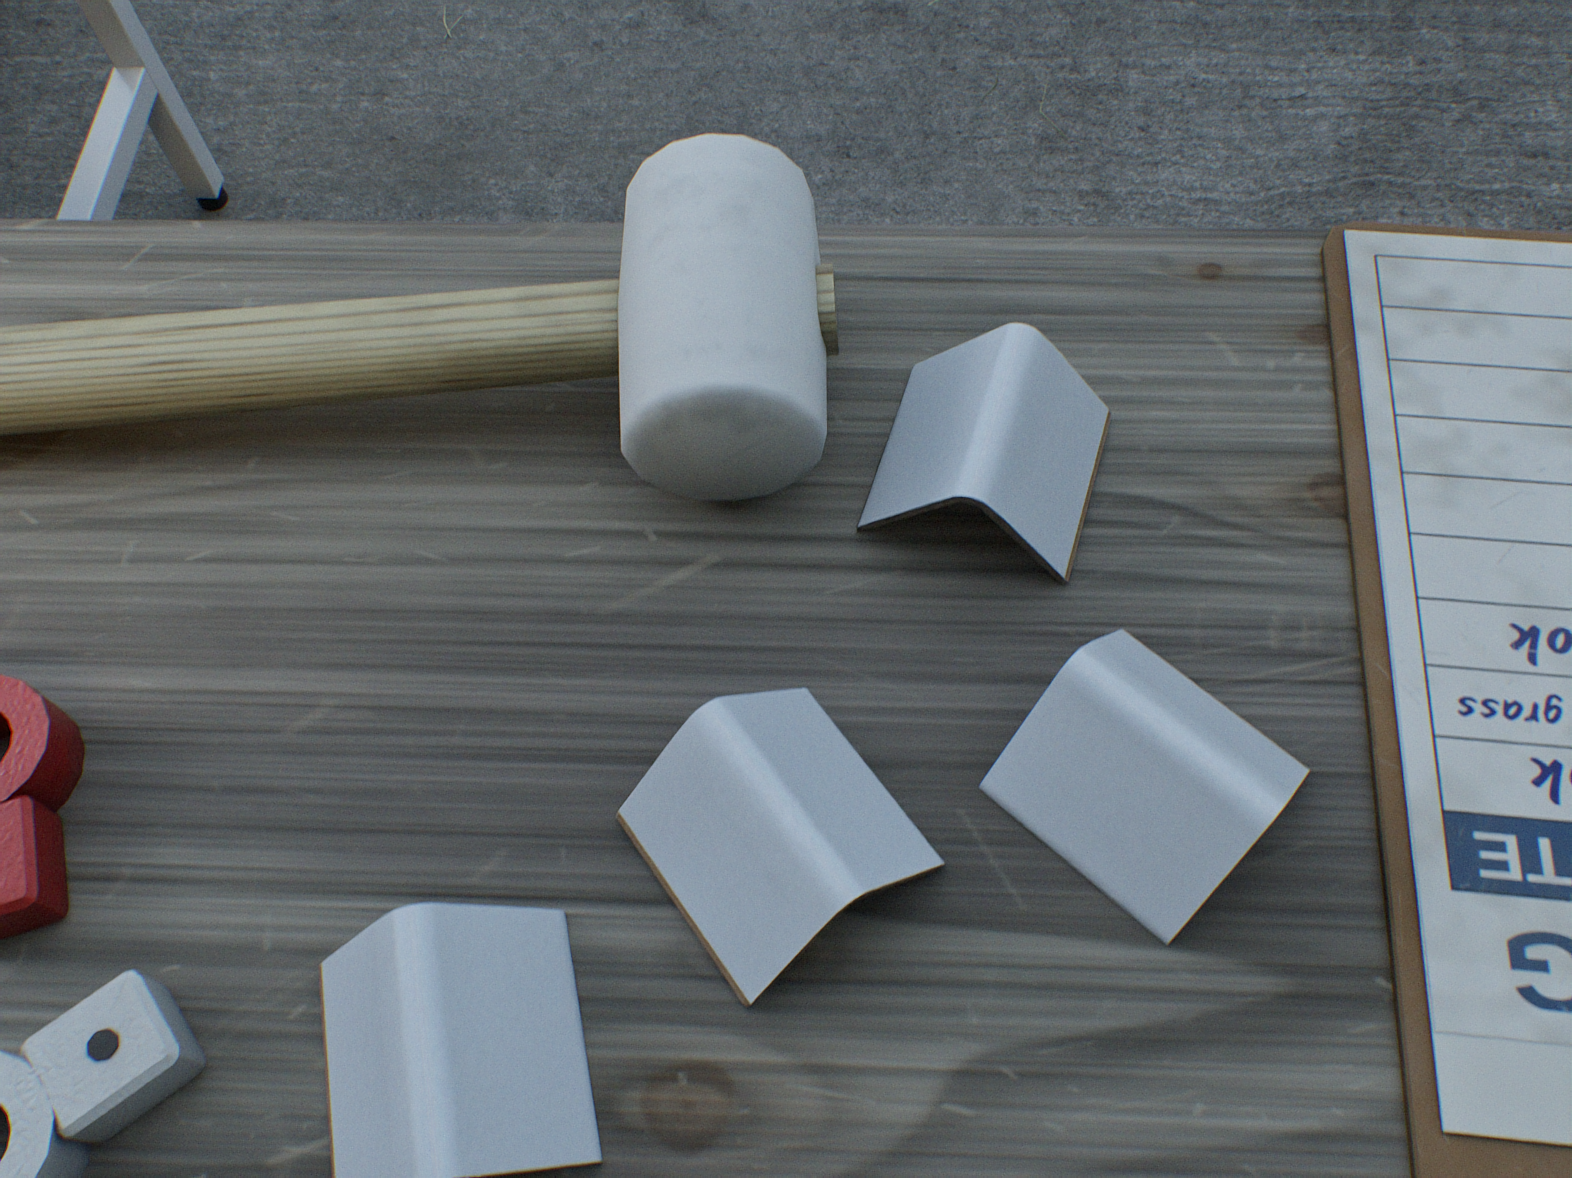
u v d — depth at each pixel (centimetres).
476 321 40.9
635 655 39.8
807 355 38.7
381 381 41.1
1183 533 41.2
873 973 35.4
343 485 42.8
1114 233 46.7
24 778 36.4
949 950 35.7
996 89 169.5
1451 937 34.9
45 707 37.4
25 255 47.6
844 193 162.3
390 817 37.7
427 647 40.1
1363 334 43.8
